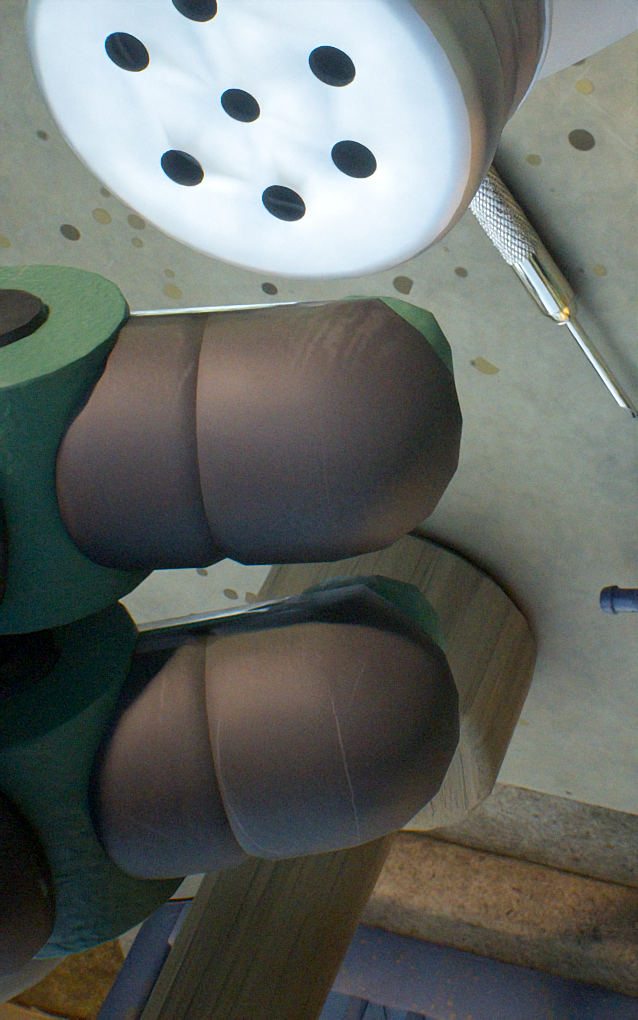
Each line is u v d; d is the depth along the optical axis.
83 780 0.091
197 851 0.092
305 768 0.091
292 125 0.165
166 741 0.091
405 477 0.089
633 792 0.382
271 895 0.313
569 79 0.278
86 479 0.089
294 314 0.091
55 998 2.389
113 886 0.094
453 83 0.158
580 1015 1.044
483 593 0.347
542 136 0.286
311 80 0.161
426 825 0.352
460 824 1.078
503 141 0.289
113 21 0.164
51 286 0.095
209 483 0.088
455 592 0.344
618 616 0.350
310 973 0.310
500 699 0.343
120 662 0.093
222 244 0.177
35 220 0.332
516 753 0.386
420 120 0.160
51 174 0.324
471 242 0.304
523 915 1.054
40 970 0.577
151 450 0.088
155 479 0.088
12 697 0.092
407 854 1.086
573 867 1.069
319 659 0.092
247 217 0.174
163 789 0.091
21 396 0.087
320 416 0.088
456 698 0.095
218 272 0.326
